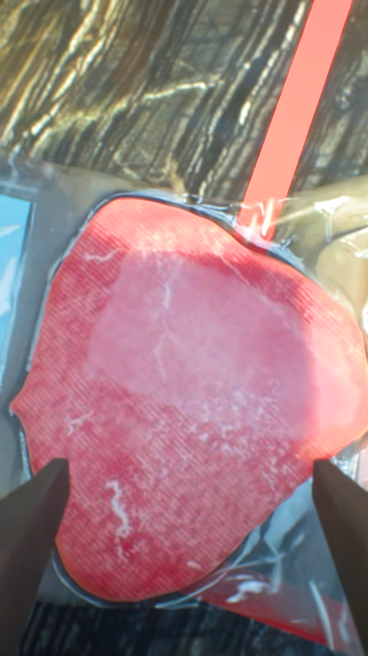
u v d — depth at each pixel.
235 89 0.205
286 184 0.199
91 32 0.208
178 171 0.200
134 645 0.174
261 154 0.201
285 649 0.175
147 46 0.207
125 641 0.174
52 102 0.203
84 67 0.205
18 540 0.093
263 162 0.200
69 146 0.200
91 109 0.203
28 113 0.202
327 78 0.207
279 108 0.204
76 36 0.207
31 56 0.206
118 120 0.202
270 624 0.176
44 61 0.205
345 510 0.103
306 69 0.207
